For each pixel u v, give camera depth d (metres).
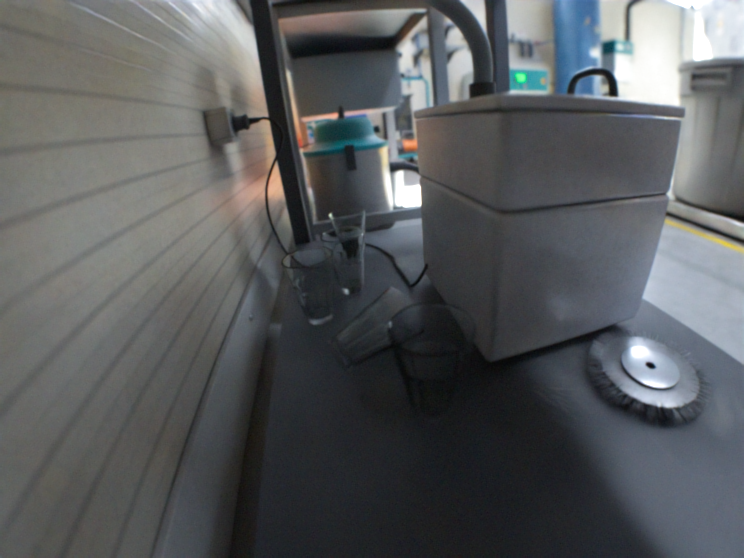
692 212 1.059
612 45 3.105
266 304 0.785
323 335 0.458
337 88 1.277
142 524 0.200
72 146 0.206
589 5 2.565
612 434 0.246
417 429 0.295
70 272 0.198
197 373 0.385
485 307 0.329
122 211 0.279
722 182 0.897
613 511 0.184
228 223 0.626
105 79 0.248
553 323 0.338
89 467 0.171
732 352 0.452
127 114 0.291
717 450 0.195
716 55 2.134
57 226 0.188
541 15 3.141
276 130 0.701
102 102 0.245
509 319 0.320
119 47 0.267
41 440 0.139
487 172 0.270
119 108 0.275
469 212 0.327
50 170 0.181
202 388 0.389
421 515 0.216
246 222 0.764
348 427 0.306
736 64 0.681
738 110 0.748
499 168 0.250
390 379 0.364
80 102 0.213
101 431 0.195
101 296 0.233
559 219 0.276
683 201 1.109
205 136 0.539
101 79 0.241
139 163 0.316
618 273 0.326
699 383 0.251
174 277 0.375
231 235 0.633
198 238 0.467
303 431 0.305
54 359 0.167
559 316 0.335
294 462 0.271
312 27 0.948
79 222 0.214
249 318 0.625
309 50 1.239
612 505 0.189
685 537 0.147
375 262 0.677
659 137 0.255
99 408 0.200
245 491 0.380
